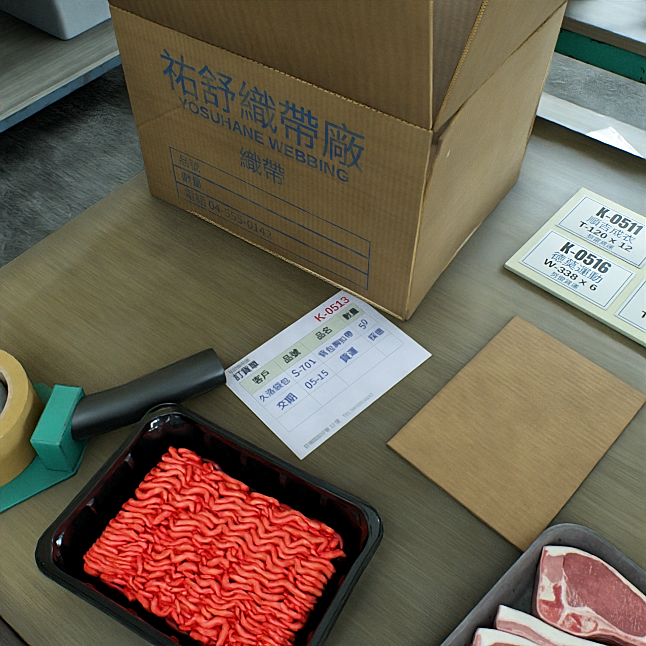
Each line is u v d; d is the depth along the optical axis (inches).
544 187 29.59
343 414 22.57
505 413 22.48
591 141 31.56
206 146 25.06
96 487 18.90
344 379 23.42
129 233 27.73
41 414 20.50
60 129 84.00
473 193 25.08
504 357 23.86
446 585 19.23
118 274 26.36
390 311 25.05
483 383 23.19
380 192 21.43
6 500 20.58
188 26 21.43
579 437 21.95
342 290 25.89
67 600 18.93
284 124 21.95
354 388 23.20
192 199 27.74
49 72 77.04
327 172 22.23
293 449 21.78
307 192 23.44
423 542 19.98
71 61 78.43
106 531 18.69
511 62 21.85
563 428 22.15
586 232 27.58
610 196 29.25
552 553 18.92
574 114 52.93
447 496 20.86
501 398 22.83
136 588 17.73
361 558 17.67
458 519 20.42
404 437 21.92
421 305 25.49
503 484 20.94
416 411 22.69
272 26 19.14
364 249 23.65
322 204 23.39
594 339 24.56
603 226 27.80
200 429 20.17
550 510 20.44
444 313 25.26
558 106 53.57
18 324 24.84
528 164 30.53
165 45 22.83
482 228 28.02
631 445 21.96
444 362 23.91
